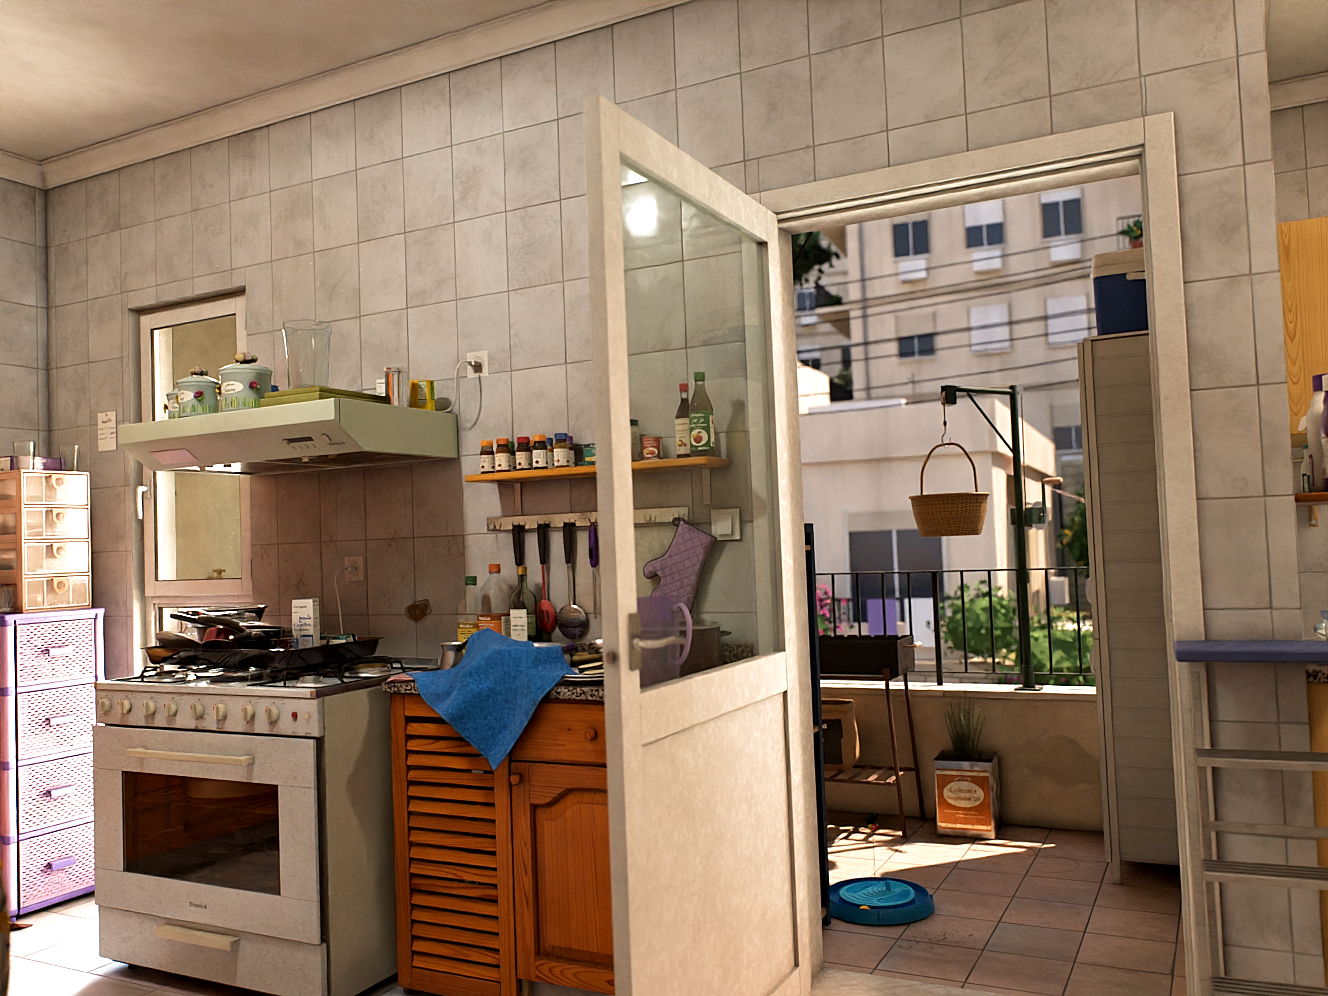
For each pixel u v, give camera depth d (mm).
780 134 2964
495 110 3406
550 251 3300
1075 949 3125
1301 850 2370
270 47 3455
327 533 3691
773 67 2978
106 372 4238
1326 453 2449
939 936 3267
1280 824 2389
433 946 2946
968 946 3179
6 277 4271
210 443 3242
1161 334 2506
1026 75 2669
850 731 4601
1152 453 3664
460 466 3439
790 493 3035
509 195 3374
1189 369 2491
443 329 3482
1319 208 4019
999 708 4506
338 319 3689
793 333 3127
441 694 2871
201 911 3017
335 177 3708
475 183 3435
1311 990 2163
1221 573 2452
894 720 4707
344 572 3653
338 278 3693
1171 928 3258
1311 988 2169
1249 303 2437
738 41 3027
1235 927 2425
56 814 3875
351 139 3679
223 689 3010
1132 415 3695
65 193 4377
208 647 3278
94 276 4283
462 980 2889
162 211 4107
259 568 3835
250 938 2942
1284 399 2402
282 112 3804
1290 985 2186
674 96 3116
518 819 2818
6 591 3824
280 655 3124
